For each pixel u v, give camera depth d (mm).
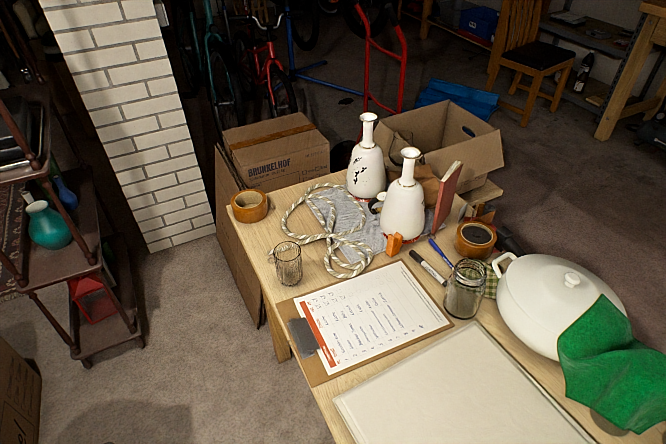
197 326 1911
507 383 820
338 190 1325
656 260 2135
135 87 1726
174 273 2151
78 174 1882
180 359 1790
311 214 1245
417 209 1074
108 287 1560
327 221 1219
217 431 1567
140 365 1774
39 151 1249
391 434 755
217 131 3056
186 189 2114
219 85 3810
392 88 3676
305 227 1203
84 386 1711
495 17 4031
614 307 809
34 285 1408
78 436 1566
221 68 4098
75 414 1627
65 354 1822
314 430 1561
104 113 1732
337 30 4831
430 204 1259
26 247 1544
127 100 1742
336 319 965
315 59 4207
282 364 1761
